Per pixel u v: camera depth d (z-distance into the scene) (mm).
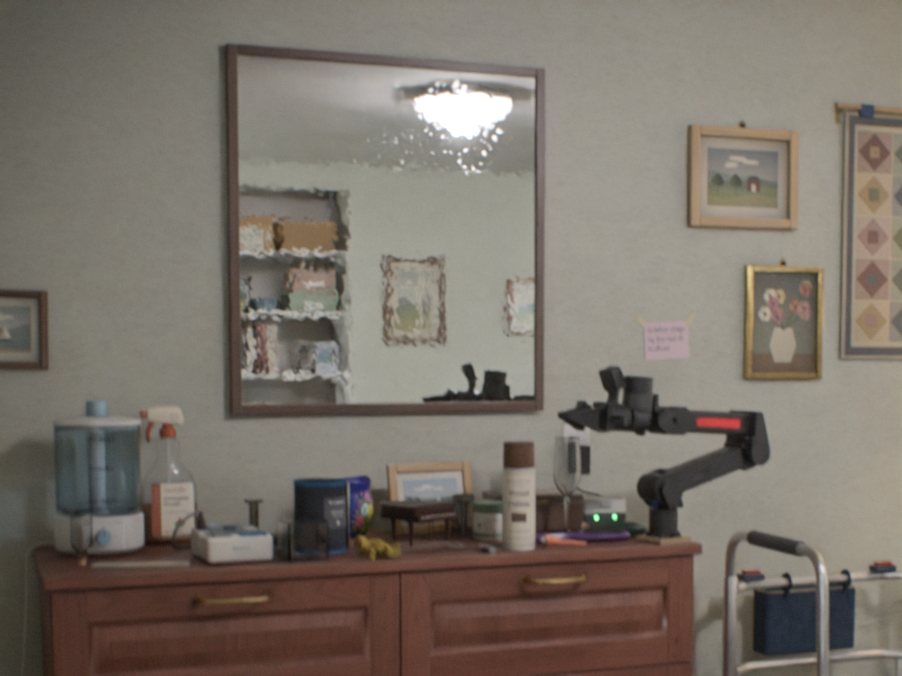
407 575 2671
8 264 2803
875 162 3516
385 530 3090
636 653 2864
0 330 2800
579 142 3232
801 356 3487
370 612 2650
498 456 3220
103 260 2869
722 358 3414
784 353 3468
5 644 2858
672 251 3341
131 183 2877
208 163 2930
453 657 2719
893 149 3533
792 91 3426
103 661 2481
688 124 3330
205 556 2589
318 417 3059
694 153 3317
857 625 3622
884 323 3564
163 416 2829
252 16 2939
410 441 3140
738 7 3354
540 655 2786
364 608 2652
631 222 3296
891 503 3630
